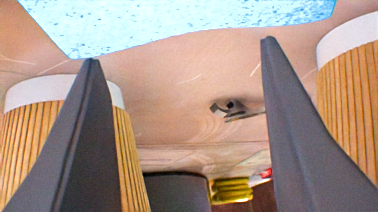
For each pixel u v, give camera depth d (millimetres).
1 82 248
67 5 134
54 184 70
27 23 192
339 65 223
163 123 360
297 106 74
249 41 236
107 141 93
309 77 298
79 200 75
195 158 504
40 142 229
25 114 237
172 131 385
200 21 154
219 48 240
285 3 148
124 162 244
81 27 148
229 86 297
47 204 67
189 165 540
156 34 159
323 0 148
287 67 81
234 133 416
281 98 76
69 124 79
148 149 435
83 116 81
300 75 293
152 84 278
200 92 302
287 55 259
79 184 76
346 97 214
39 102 239
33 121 233
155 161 491
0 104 279
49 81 244
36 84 244
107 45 163
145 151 440
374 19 216
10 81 248
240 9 149
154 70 258
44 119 233
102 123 91
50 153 75
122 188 234
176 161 503
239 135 426
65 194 70
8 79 245
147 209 248
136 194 243
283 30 228
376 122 198
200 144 443
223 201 671
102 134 90
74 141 77
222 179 678
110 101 99
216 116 358
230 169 601
